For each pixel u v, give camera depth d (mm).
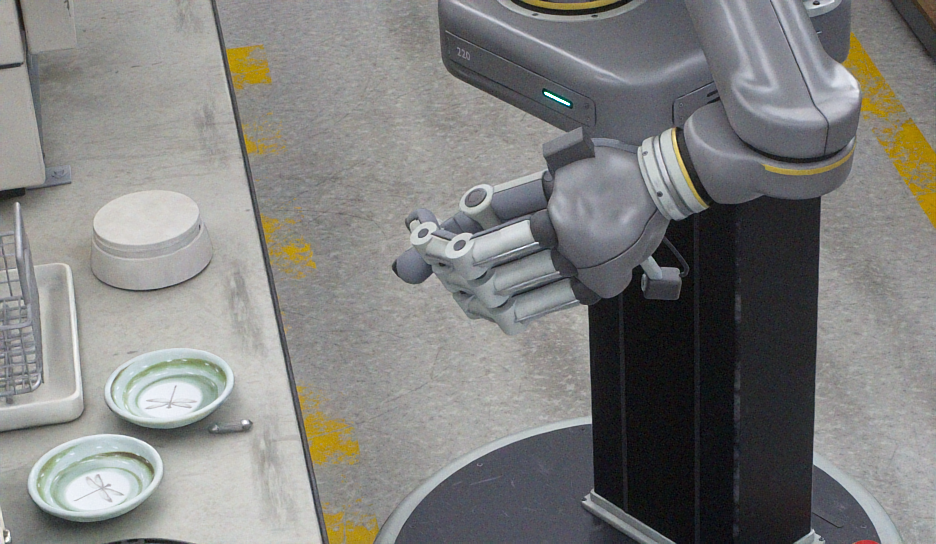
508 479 2808
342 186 3894
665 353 2531
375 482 3265
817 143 1612
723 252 2386
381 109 4092
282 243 3765
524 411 3375
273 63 4248
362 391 3435
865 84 4073
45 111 2222
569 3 2164
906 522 3135
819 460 2807
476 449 2866
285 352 1886
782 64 1621
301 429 1804
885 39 4200
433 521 2754
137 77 2265
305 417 3393
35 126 2040
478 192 1752
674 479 2617
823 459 2813
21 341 1808
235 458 1778
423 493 2797
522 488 2793
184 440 1799
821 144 1614
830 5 2153
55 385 1859
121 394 1827
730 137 1645
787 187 1637
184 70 2270
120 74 2272
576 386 3416
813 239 2441
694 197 1659
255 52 4286
